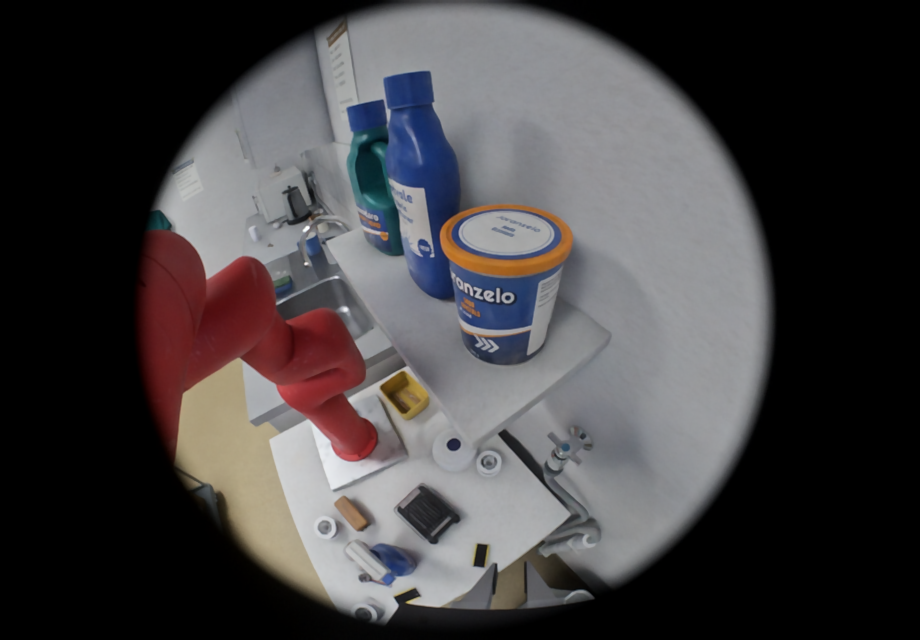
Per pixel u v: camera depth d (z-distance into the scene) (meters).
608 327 0.312
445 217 0.301
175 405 0.077
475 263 0.204
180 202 1.563
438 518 0.521
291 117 0.793
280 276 1.212
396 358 0.896
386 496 0.585
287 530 1.129
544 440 0.584
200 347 0.196
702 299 0.195
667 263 0.215
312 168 1.635
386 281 0.416
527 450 0.694
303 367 0.387
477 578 0.435
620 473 0.391
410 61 0.362
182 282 0.113
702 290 0.193
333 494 0.587
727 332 0.181
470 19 0.230
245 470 1.375
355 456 0.639
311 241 1.262
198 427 1.579
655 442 0.303
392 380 0.785
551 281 0.223
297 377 0.393
